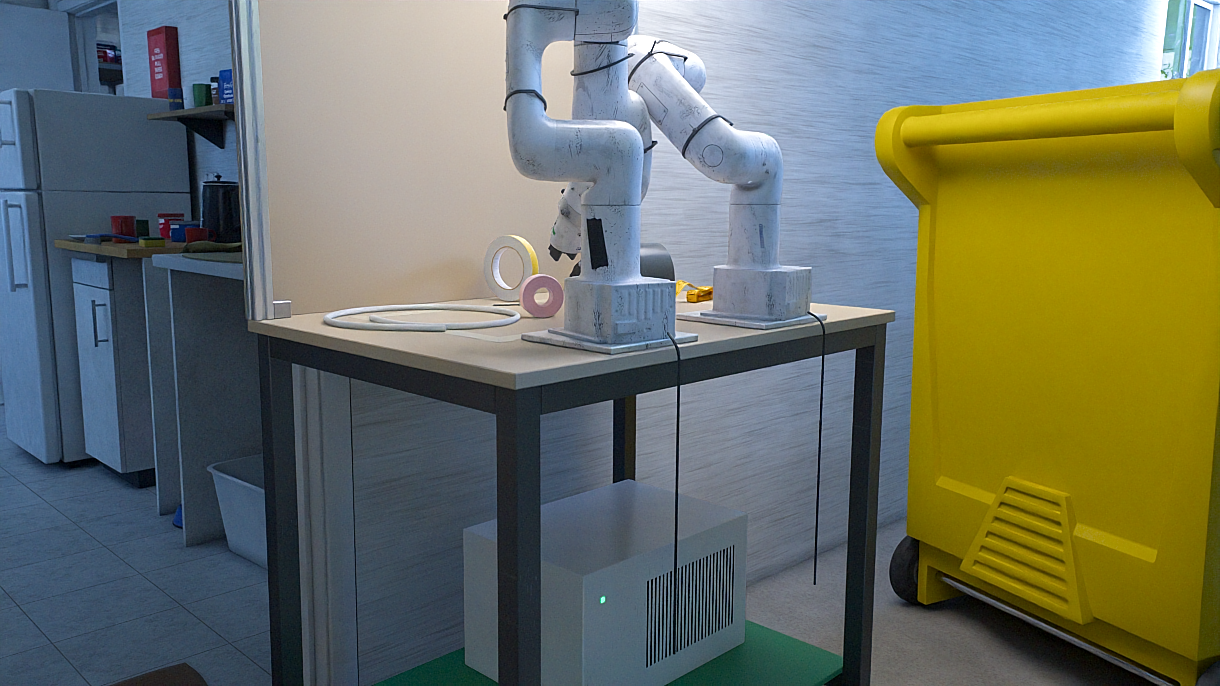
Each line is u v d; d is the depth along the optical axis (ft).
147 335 10.464
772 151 4.781
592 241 4.118
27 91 11.708
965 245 7.546
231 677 7.178
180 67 13.186
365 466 5.906
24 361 12.502
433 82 5.594
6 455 13.200
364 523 5.946
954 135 7.060
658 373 4.106
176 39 13.123
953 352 7.740
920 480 8.088
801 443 9.226
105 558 9.503
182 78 13.178
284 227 5.037
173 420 10.717
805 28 8.529
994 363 7.385
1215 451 5.906
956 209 7.599
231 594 8.645
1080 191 6.625
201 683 7.027
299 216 5.090
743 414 8.533
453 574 6.472
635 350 3.999
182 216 12.220
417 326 4.528
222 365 9.836
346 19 5.164
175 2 13.074
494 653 5.568
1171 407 6.178
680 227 7.675
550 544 5.414
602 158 4.040
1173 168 6.048
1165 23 14.744
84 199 12.243
